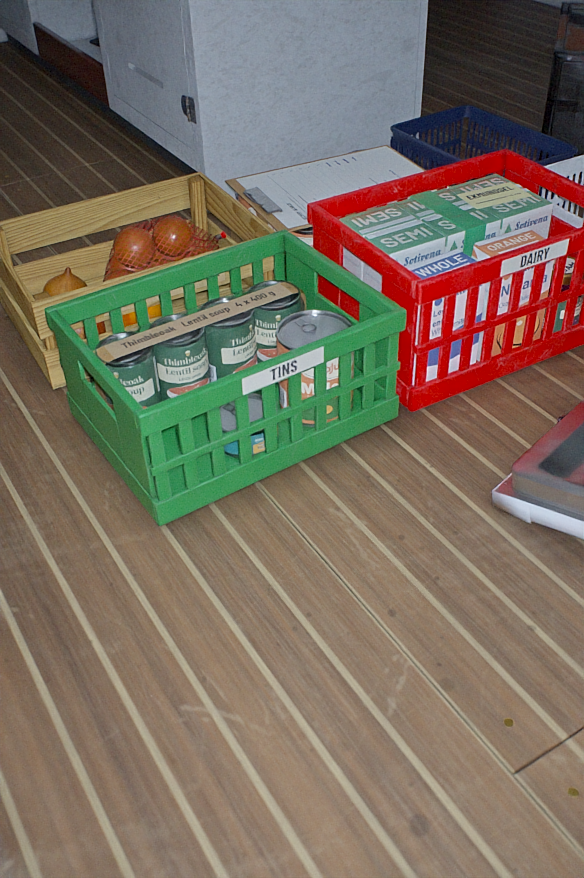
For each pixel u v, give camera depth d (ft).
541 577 3.120
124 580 3.167
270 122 5.344
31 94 7.298
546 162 4.899
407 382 3.789
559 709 2.710
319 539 3.295
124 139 6.461
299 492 3.495
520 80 7.201
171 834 2.445
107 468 3.642
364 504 3.432
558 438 3.444
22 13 7.311
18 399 4.030
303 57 5.224
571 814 2.454
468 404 3.901
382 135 5.846
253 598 3.085
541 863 2.353
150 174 5.955
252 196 4.698
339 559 3.214
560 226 4.266
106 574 3.192
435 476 3.544
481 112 5.528
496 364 3.954
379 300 3.552
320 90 5.408
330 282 4.102
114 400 3.182
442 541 3.268
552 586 3.087
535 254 3.661
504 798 2.496
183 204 4.820
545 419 3.803
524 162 4.323
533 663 2.842
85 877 2.361
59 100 7.163
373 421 3.745
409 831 2.431
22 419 3.914
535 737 2.640
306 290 4.045
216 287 3.976
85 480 3.589
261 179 4.908
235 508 3.436
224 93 5.081
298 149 5.556
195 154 5.324
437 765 2.579
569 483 3.189
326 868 2.360
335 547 3.261
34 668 2.886
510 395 3.942
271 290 3.932
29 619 3.043
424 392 3.810
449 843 2.402
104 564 3.230
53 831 2.461
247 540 3.302
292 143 5.508
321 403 3.500
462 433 3.747
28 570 3.219
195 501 3.386
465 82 7.204
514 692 2.761
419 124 5.466
